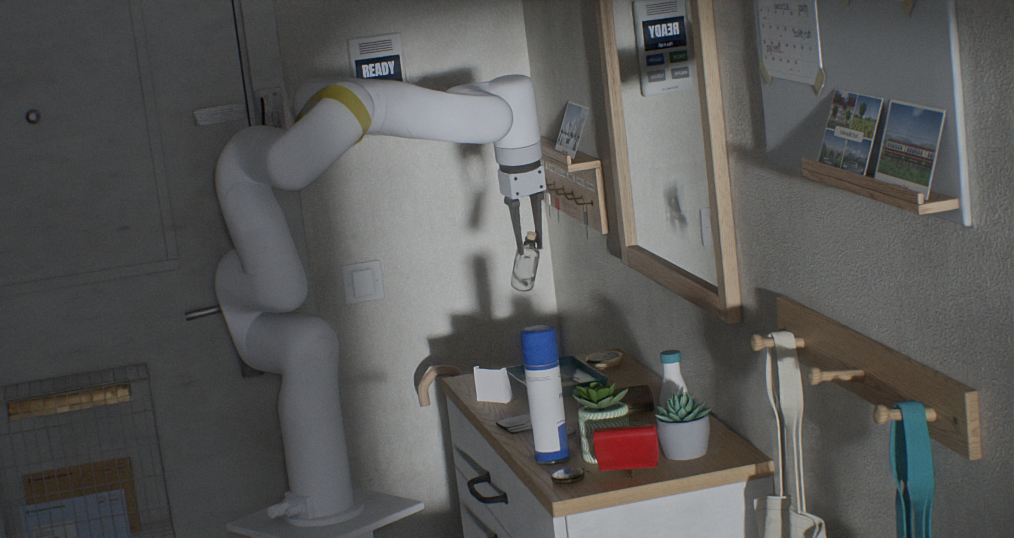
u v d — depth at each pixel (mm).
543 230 4204
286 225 2830
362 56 4024
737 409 3111
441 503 4254
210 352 4077
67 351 4006
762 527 2871
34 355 3992
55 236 3961
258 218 2791
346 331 4139
